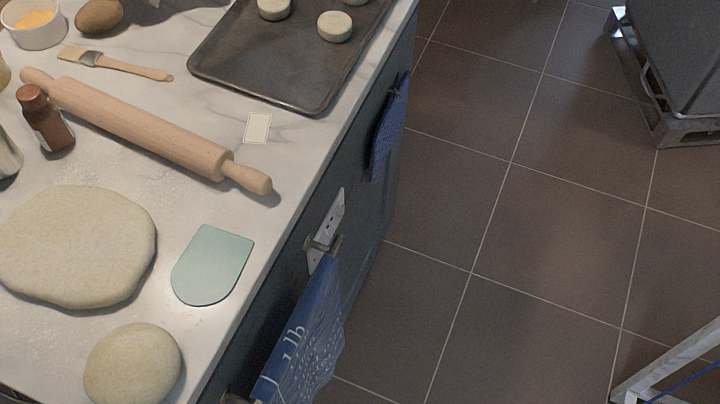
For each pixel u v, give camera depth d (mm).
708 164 2003
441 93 2164
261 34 1003
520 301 1742
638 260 1814
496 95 2160
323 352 1036
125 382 662
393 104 1118
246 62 968
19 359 713
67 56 964
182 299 751
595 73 2219
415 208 1908
